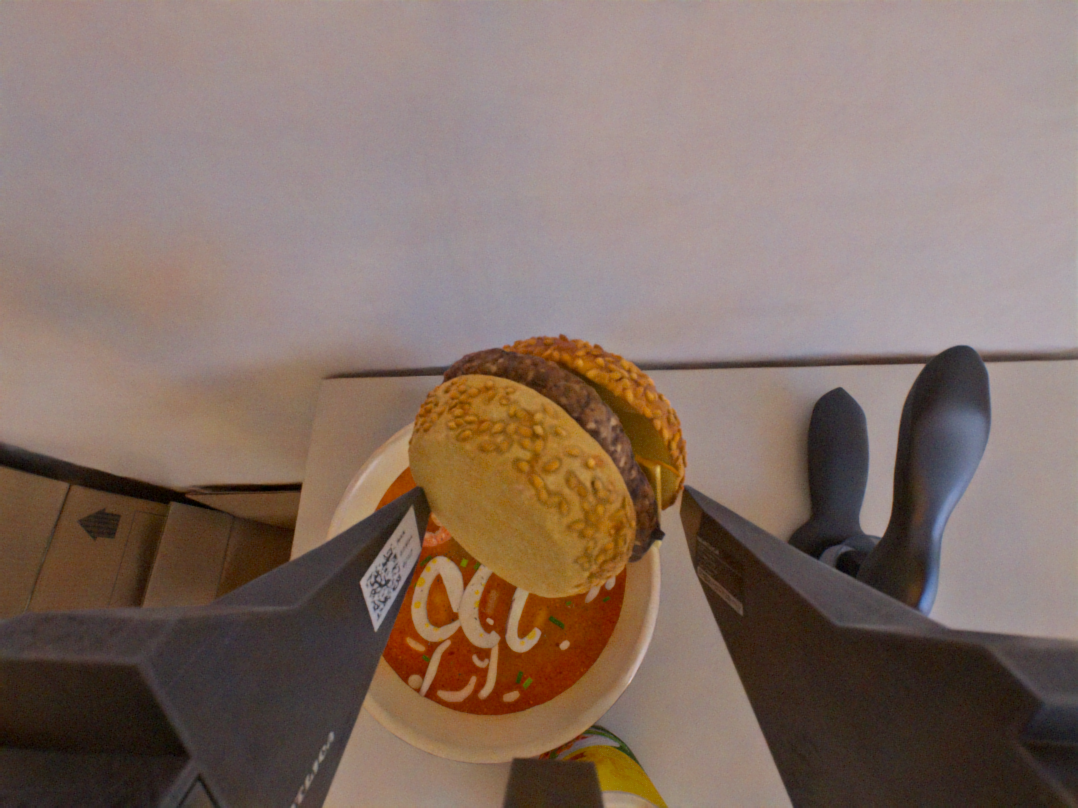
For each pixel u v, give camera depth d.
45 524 0.613
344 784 0.273
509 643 0.246
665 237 0.256
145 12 0.151
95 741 0.053
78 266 0.268
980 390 0.241
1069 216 0.248
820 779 0.070
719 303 0.319
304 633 0.074
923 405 0.246
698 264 0.279
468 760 0.211
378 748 0.280
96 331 0.335
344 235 0.249
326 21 0.155
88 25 0.154
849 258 0.277
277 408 0.487
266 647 0.065
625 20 0.156
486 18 0.155
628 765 0.227
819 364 0.415
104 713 0.051
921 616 0.066
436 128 0.192
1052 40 0.165
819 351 0.391
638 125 0.193
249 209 0.231
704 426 0.361
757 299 0.316
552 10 0.153
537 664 0.248
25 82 0.171
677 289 0.303
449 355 0.383
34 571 0.598
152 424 0.525
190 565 0.828
